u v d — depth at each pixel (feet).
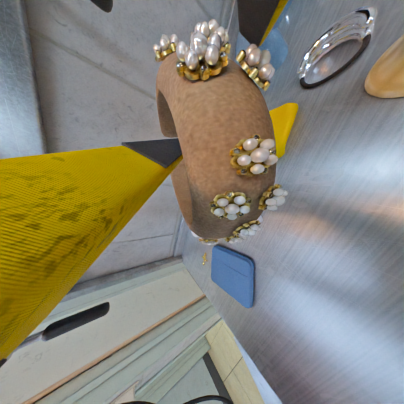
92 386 1.837
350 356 0.372
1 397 1.600
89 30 0.476
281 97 0.546
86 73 0.513
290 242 0.506
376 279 0.338
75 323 0.461
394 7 0.325
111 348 2.192
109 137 0.636
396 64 0.289
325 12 0.434
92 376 1.941
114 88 0.575
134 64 0.580
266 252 0.585
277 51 0.564
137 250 1.029
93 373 1.970
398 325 0.311
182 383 4.206
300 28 0.494
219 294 0.839
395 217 0.317
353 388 0.366
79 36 0.469
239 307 0.704
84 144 0.595
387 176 0.328
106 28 0.495
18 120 0.443
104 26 0.491
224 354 4.351
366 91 0.359
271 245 0.567
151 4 0.534
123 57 0.552
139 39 0.556
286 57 0.533
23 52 0.398
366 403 0.347
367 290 0.350
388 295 0.323
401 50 0.275
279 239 0.540
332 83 0.416
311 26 0.465
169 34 0.604
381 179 0.335
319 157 0.439
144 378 2.347
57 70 0.472
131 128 0.672
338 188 0.400
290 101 0.517
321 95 0.438
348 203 0.382
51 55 0.452
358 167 0.368
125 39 0.534
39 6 0.405
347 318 0.379
